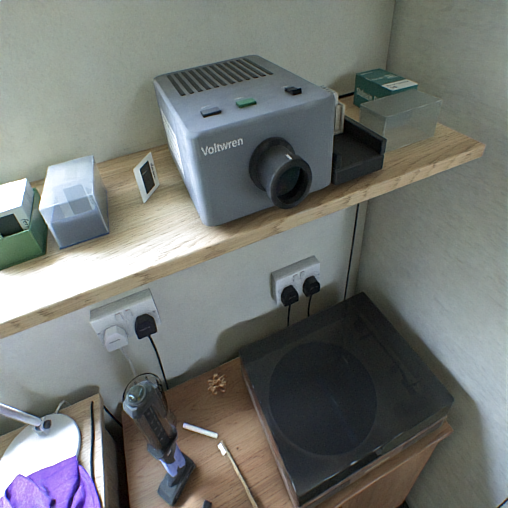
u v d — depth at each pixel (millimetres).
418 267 826
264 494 757
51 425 764
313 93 398
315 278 956
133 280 384
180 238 419
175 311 872
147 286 794
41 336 745
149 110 593
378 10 669
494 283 637
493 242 615
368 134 471
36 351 761
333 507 728
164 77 513
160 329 884
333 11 633
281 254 923
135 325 778
